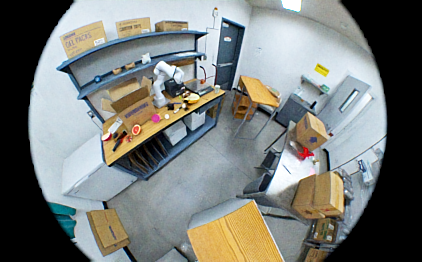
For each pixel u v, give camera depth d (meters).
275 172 0.700
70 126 0.544
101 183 0.705
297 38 1.258
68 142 0.551
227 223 0.527
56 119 0.366
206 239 0.438
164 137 1.724
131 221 0.812
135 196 1.087
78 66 0.414
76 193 0.411
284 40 1.498
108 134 0.748
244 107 2.362
